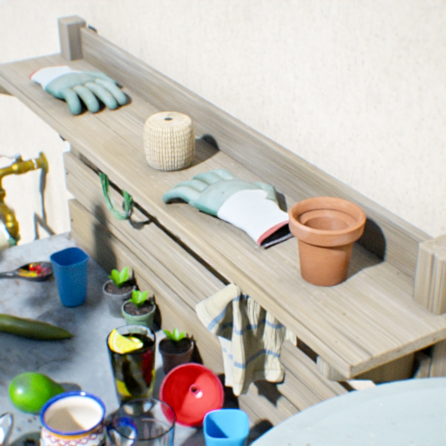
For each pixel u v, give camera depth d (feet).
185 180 4.558
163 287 5.622
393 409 2.625
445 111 3.535
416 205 3.824
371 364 3.349
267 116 4.613
